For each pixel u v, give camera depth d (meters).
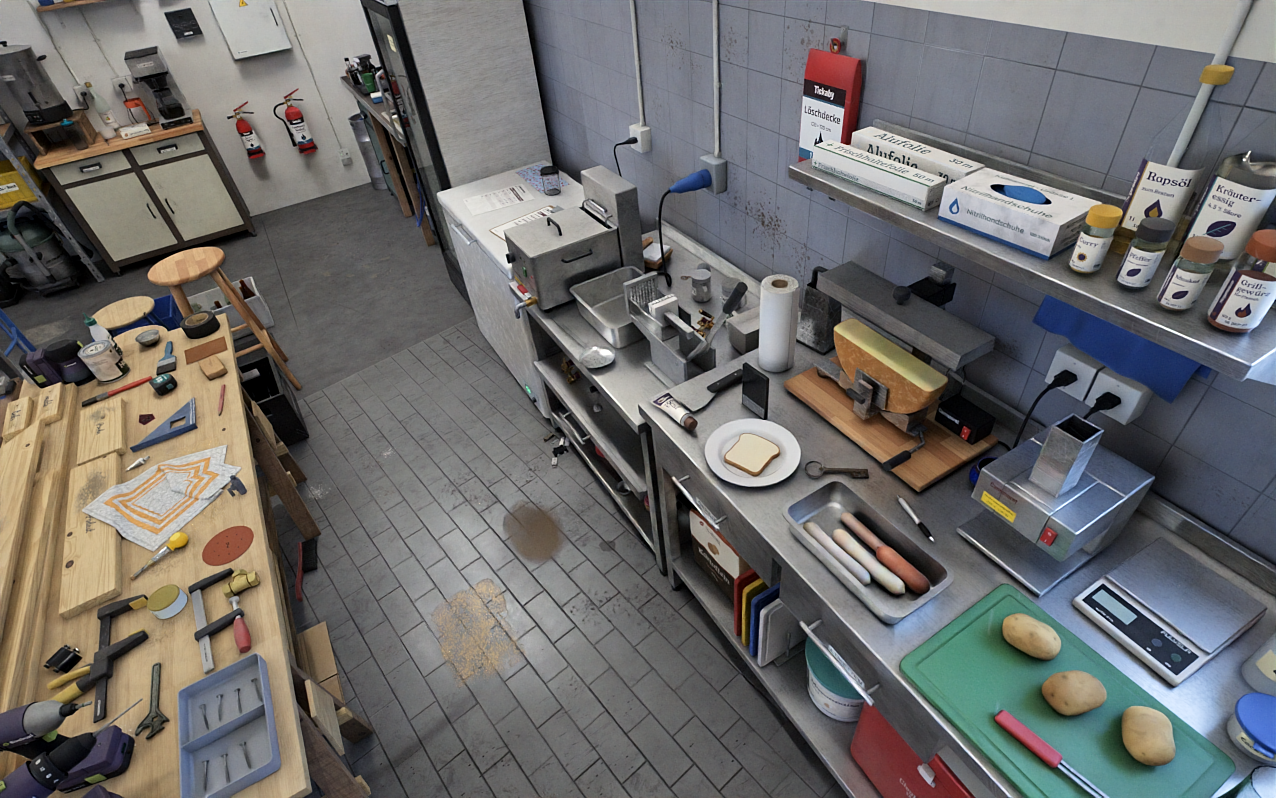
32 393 2.294
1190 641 1.129
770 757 1.917
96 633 1.518
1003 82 1.296
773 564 1.459
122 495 1.831
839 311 1.822
